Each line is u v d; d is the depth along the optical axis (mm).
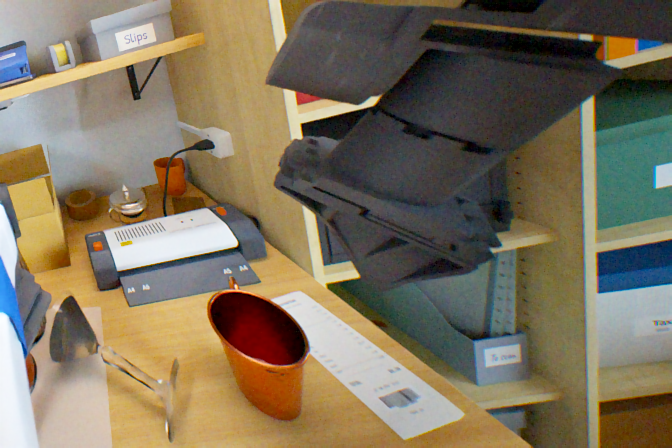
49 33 819
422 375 303
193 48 636
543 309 491
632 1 106
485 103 141
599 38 413
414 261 192
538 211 467
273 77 199
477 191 467
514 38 141
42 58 831
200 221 540
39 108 855
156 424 325
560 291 467
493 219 474
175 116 832
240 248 491
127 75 823
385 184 179
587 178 417
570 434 501
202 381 352
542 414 528
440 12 143
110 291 520
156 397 349
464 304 562
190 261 505
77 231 728
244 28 468
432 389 291
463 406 275
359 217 193
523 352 511
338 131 519
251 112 508
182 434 311
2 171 812
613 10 109
